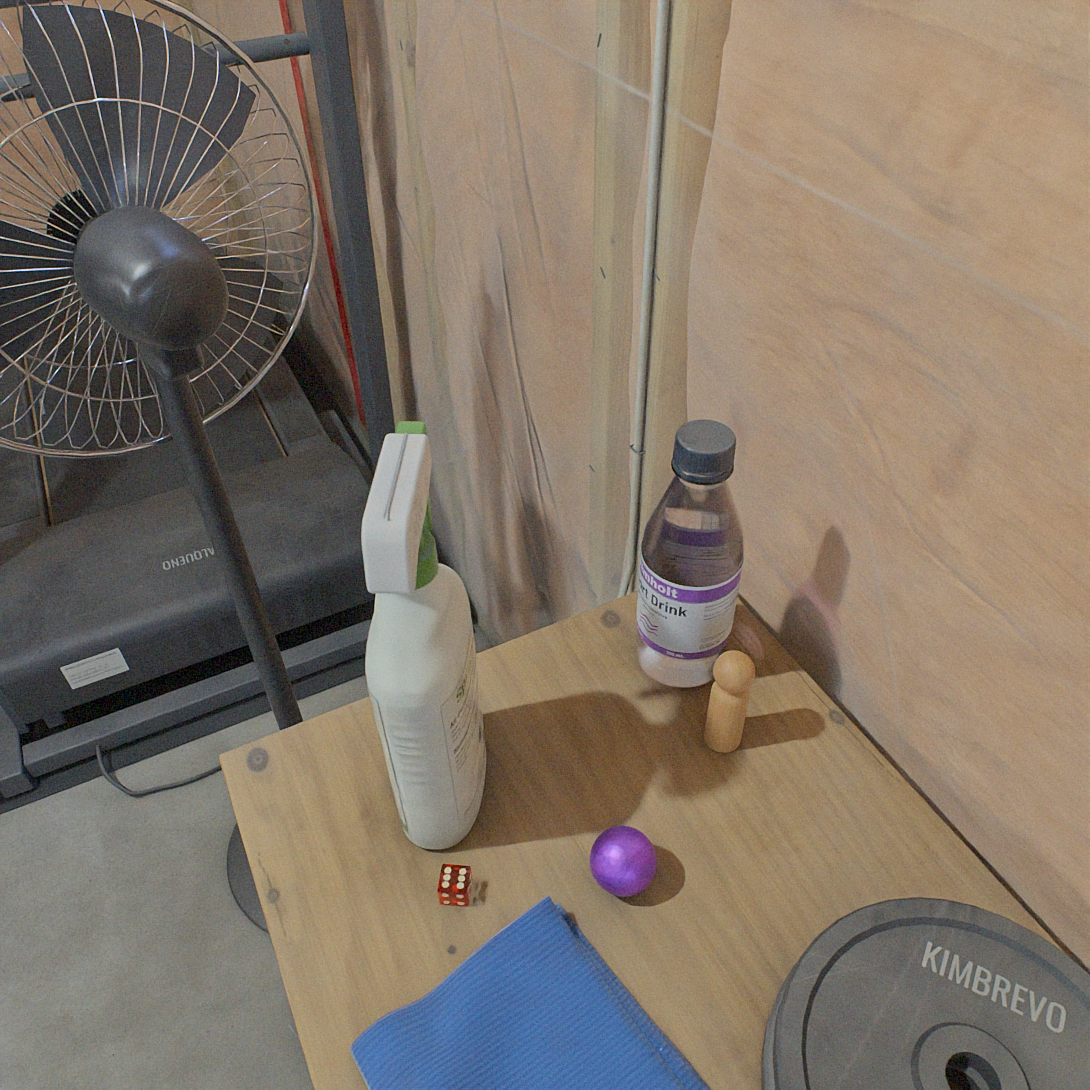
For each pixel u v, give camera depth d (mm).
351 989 551
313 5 1148
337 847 619
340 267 1938
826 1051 493
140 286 714
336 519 1672
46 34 687
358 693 1698
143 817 1519
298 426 2016
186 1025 1279
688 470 586
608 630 756
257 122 2258
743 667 612
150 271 714
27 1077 1235
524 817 633
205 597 1550
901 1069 486
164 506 1747
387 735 531
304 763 669
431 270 1359
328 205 1847
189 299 738
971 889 588
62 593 1545
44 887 1433
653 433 892
